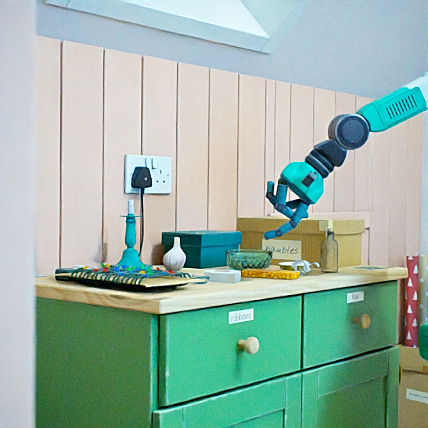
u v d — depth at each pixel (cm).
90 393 150.8
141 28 190.6
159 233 204.2
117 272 154.7
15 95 29.1
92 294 148.2
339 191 266.6
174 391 142.2
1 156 28.7
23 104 29.4
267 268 197.3
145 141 199.7
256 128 232.7
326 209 261.1
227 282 163.8
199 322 146.6
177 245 188.0
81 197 185.0
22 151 29.4
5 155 28.9
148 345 140.9
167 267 186.4
